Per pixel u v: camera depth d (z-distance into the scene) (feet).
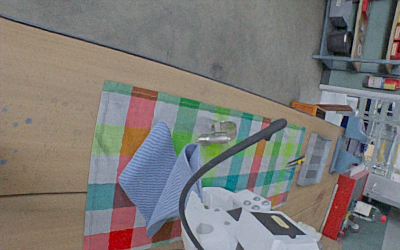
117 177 0.928
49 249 0.777
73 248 0.845
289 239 0.343
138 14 3.688
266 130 0.243
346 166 3.024
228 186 1.462
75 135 0.784
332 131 2.818
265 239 0.352
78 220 0.843
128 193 0.951
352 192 3.864
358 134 2.960
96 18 3.243
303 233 0.375
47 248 0.771
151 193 1.046
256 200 0.561
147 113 0.968
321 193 3.132
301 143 2.133
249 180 1.619
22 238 0.705
